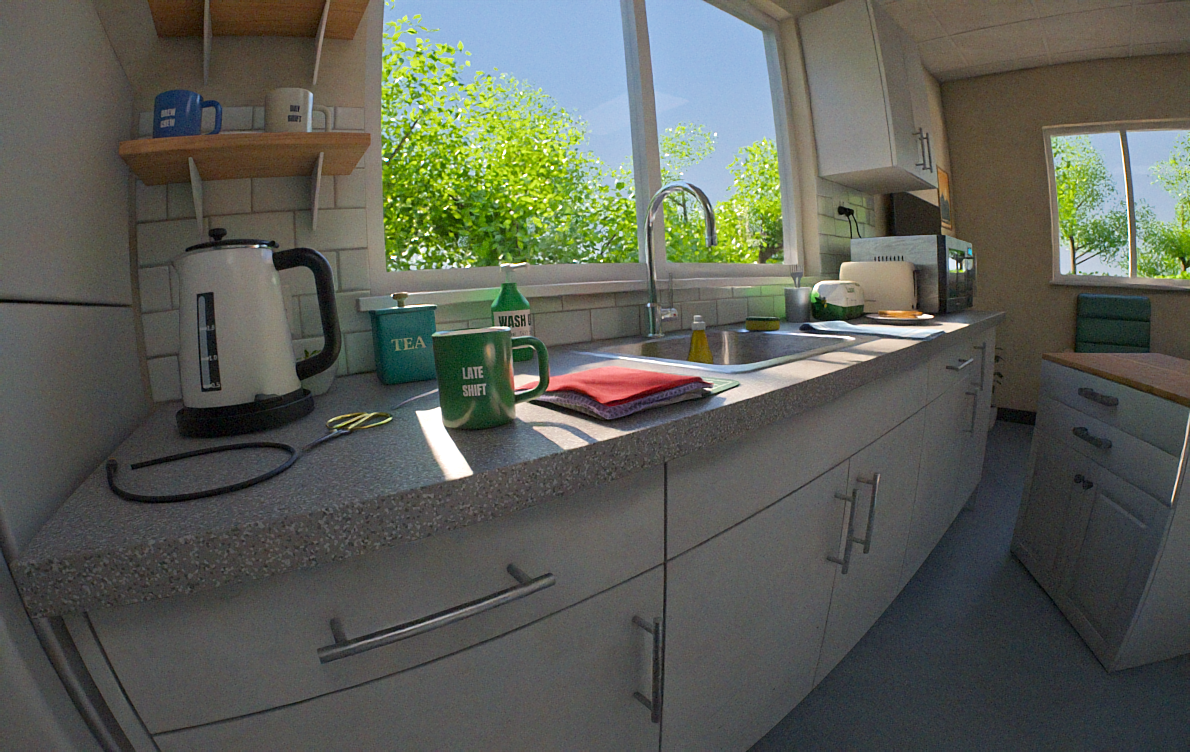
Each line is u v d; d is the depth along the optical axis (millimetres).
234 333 474
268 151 601
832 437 750
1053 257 2484
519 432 455
